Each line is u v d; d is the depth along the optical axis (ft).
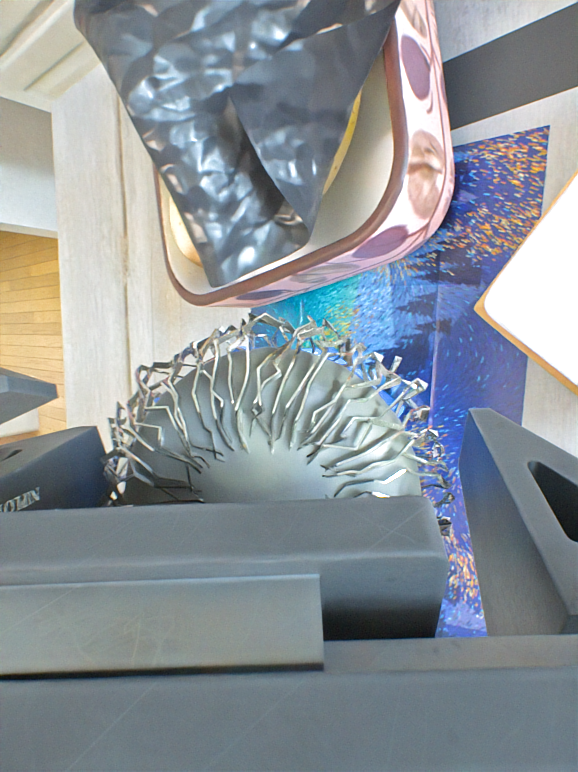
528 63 0.847
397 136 0.769
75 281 2.005
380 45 0.758
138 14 0.808
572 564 0.241
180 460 0.311
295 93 0.788
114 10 0.821
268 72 0.751
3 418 0.486
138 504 0.315
